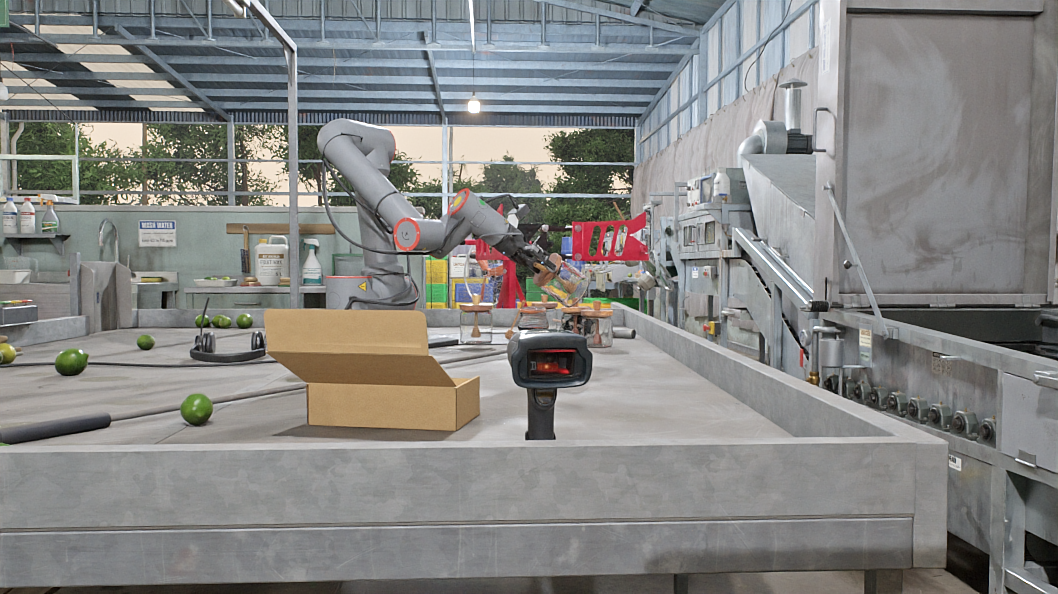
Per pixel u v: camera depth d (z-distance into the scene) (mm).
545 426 850
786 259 3671
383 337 1038
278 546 735
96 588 2352
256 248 4463
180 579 731
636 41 11729
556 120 15791
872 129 3194
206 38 10599
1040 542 2319
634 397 1456
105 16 10713
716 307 9955
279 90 13989
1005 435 2050
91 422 1147
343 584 2384
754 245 4031
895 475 766
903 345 2668
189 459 728
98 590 2338
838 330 2931
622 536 753
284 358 1093
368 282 2033
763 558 762
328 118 15550
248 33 11367
